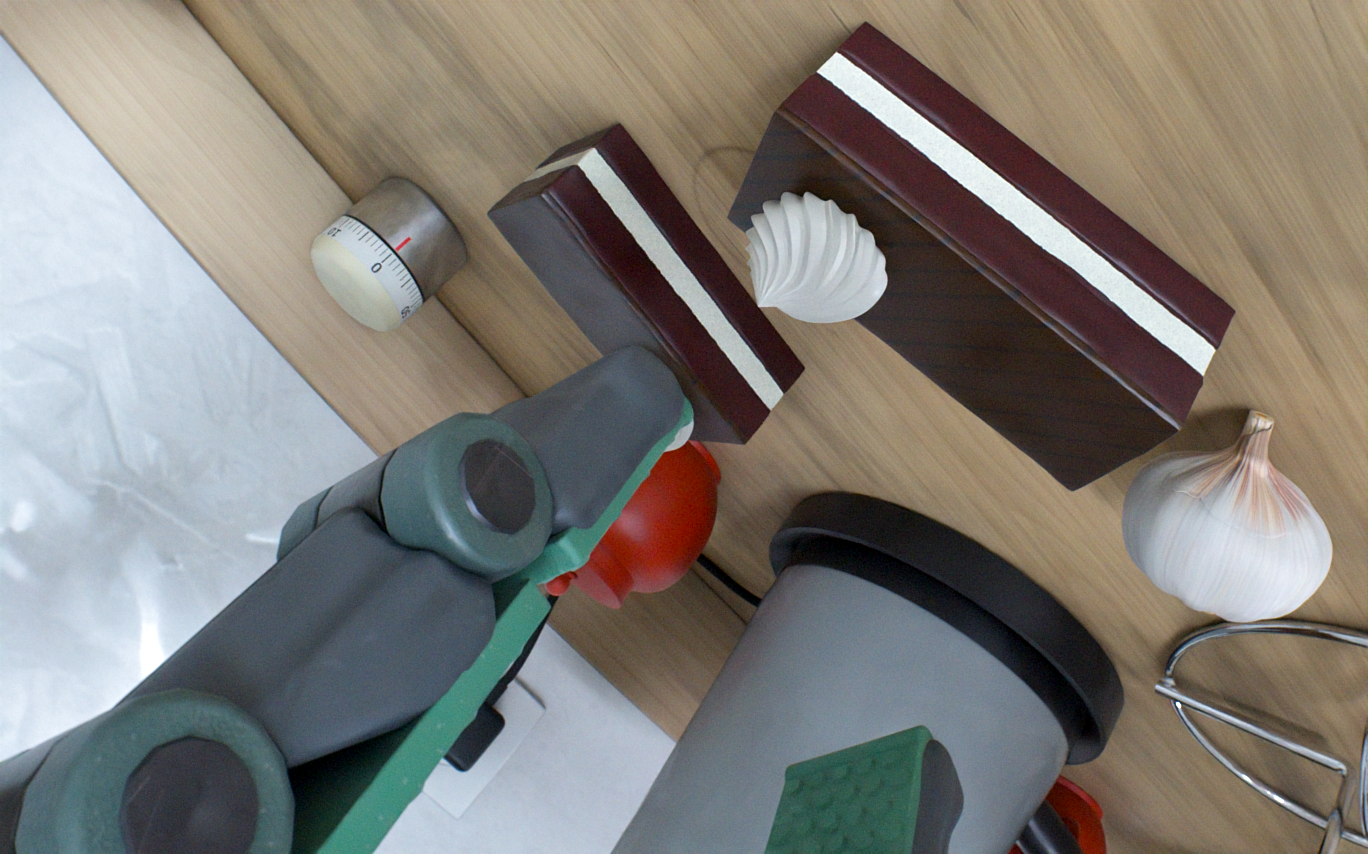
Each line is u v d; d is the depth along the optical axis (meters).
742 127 0.320
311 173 0.579
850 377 0.383
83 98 0.512
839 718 0.380
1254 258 0.237
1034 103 0.246
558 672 0.622
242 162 0.557
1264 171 0.219
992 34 0.240
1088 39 0.225
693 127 0.336
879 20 0.257
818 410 0.416
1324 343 0.240
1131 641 0.394
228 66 0.562
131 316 0.522
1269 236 0.230
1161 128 0.229
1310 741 0.367
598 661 0.621
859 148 0.239
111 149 0.516
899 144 0.243
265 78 0.550
